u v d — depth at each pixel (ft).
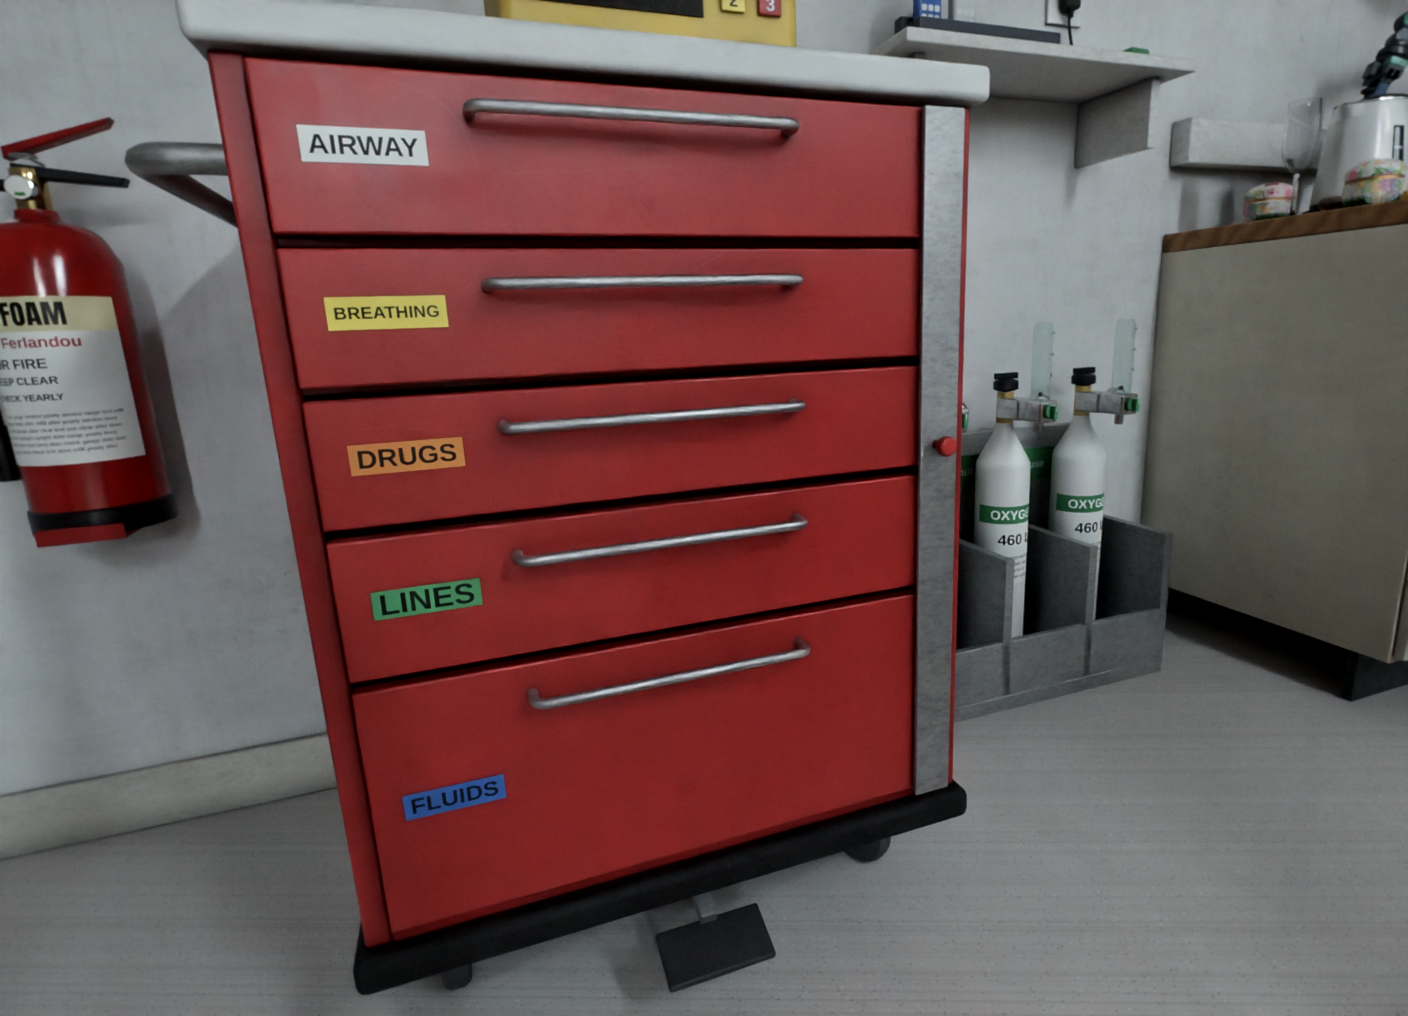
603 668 2.450
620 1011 2.720
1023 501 4.846
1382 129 4.685
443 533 2.192
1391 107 4.663
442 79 1.969
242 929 3.170
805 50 2.286
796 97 2.411
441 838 2.369
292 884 3.423
